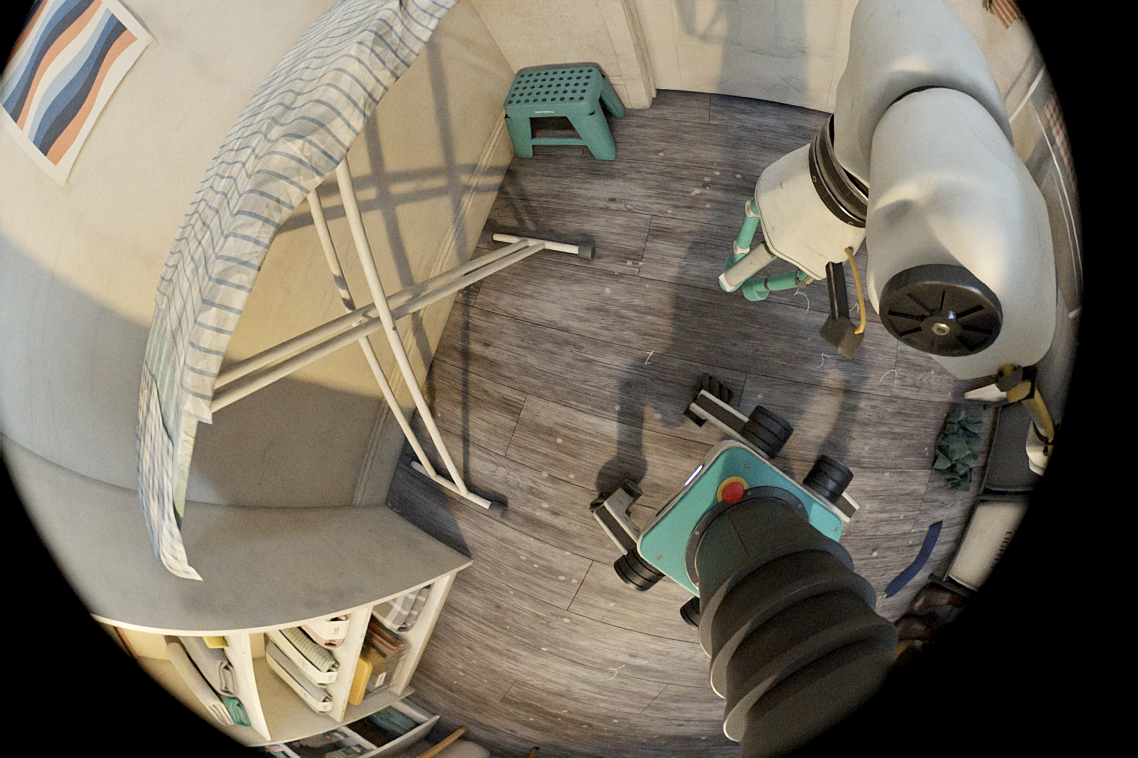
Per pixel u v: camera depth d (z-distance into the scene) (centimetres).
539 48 113.9
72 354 23.7
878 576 34.2
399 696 55.1
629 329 96.9
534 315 109.1
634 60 103.9
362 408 94.0
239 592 29.5
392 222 95.5
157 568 18.8
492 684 59.9
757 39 83.1
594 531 78.1
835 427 63.6
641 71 108.6
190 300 28.9
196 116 44.2
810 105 94.2
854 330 14.4
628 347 95.2
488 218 129.5
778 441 45.4
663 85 119.9
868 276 7.8
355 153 80.5
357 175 82.5
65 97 15.4
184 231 40.3
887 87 6.4
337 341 54.7
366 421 95.7
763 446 45.8
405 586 59.5
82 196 25.2
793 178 16.5
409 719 48.3
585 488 84.1
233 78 48.6
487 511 90.1
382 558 68.2
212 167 43.8
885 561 35.7
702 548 35.7
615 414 89.5
